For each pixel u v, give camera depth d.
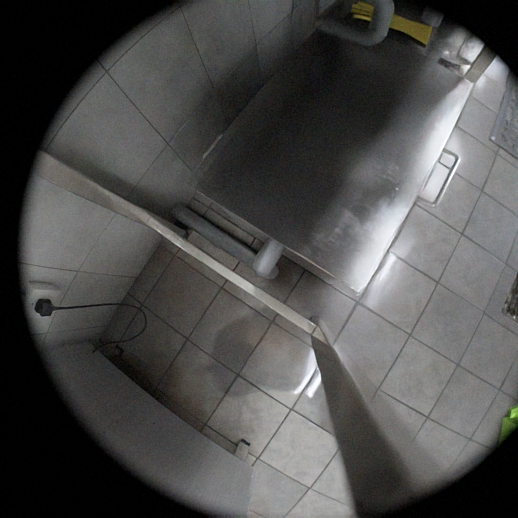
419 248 0.807
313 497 0.679
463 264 0.798
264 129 0.475
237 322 0.774
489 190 0.840
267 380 0.744
